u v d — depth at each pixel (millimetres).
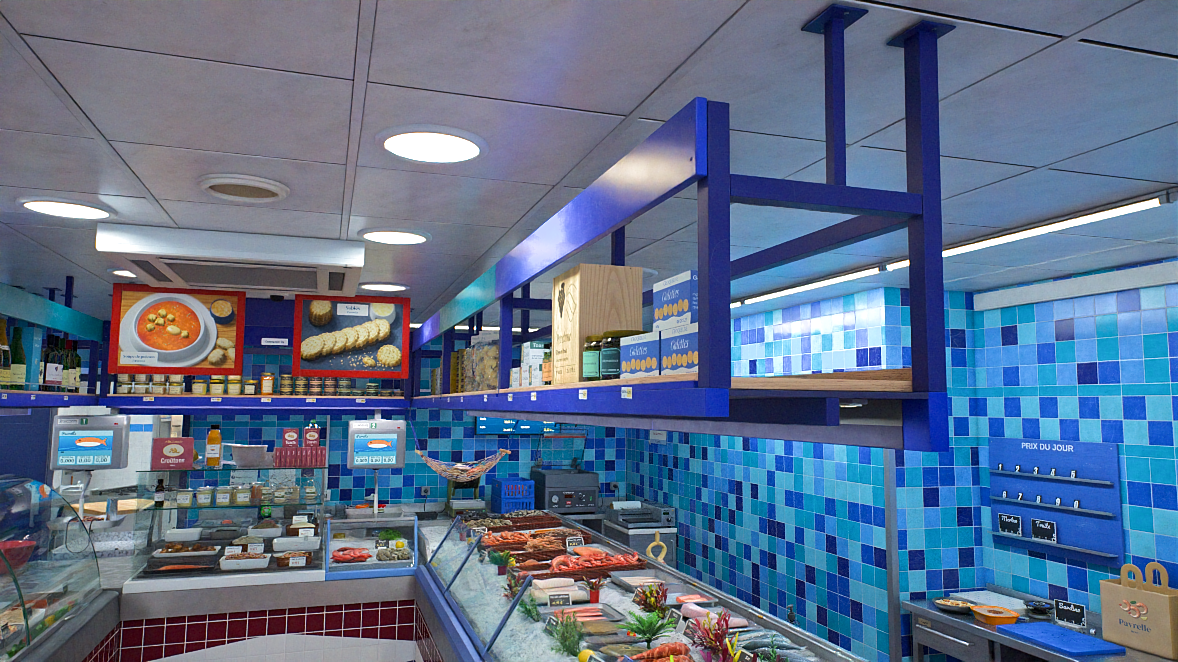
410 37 1431
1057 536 3891
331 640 4489
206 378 6721
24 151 2118
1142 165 2154
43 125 1915
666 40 1433
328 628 4489
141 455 10286
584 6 1315
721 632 2668
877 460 4284
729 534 5798
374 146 2031
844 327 4595
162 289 4346
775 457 5244
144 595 4215
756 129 1884
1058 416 3924
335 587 4504
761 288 4373
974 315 4444
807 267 3712
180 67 1574
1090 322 3781
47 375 4031
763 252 1840
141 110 1807
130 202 2631
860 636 4374
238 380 4912
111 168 2257
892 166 2165
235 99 1733
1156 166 2163
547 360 2212
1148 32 1406
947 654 3833
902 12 1331
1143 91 1660
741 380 1261
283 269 3262
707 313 1212
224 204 2652
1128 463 3585
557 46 1460
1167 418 3431
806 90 1653
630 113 1790
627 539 6554
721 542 5909
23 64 1575
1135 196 2462
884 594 4200
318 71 1580
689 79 1601
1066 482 3854
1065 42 1434
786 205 1294
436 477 7242
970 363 4418
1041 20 1359
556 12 1335
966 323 4432
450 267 3794
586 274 1917
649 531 6566
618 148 2028
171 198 2575
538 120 1836
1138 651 3317
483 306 2867
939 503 4277
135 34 1437
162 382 4836
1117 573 3619
